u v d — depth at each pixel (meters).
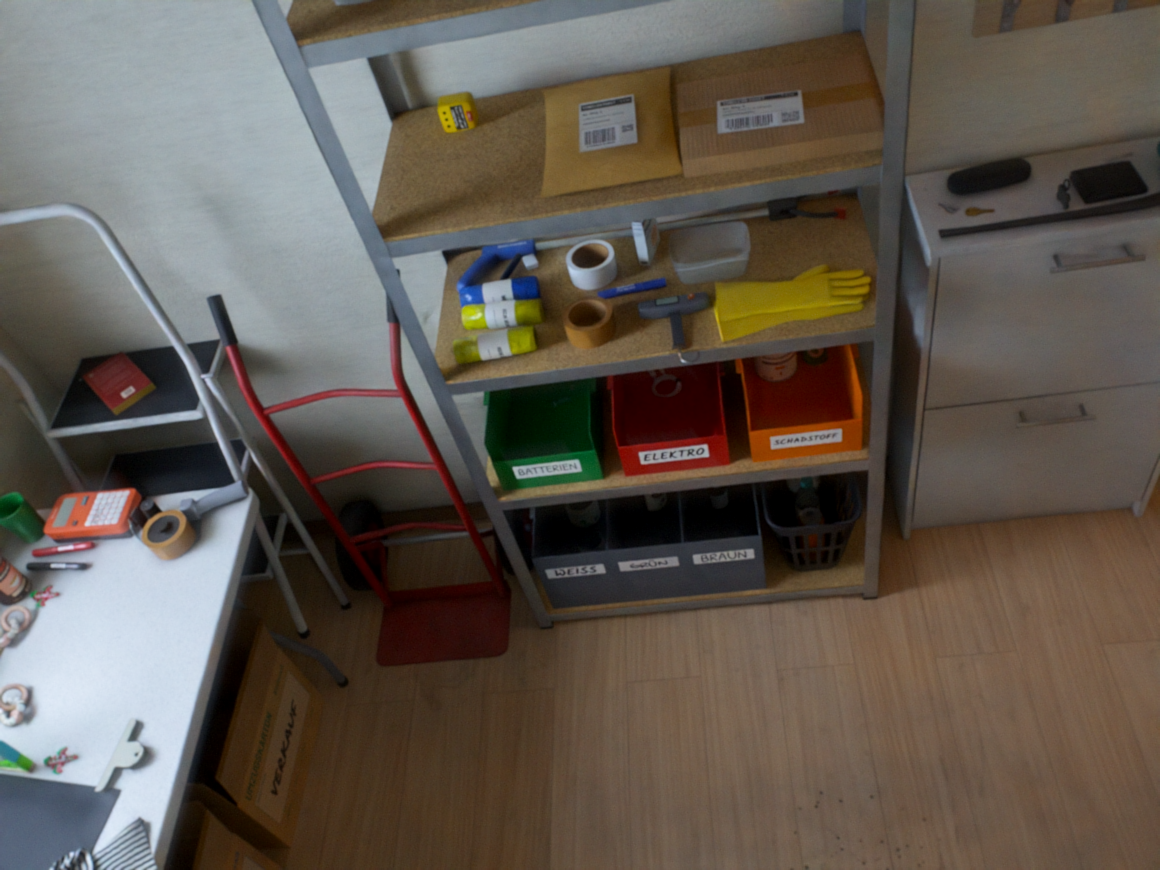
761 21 1.835
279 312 2.402
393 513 3.025
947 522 2.684
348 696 2.726
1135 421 2.315
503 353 1.963
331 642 2.847
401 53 1.887
